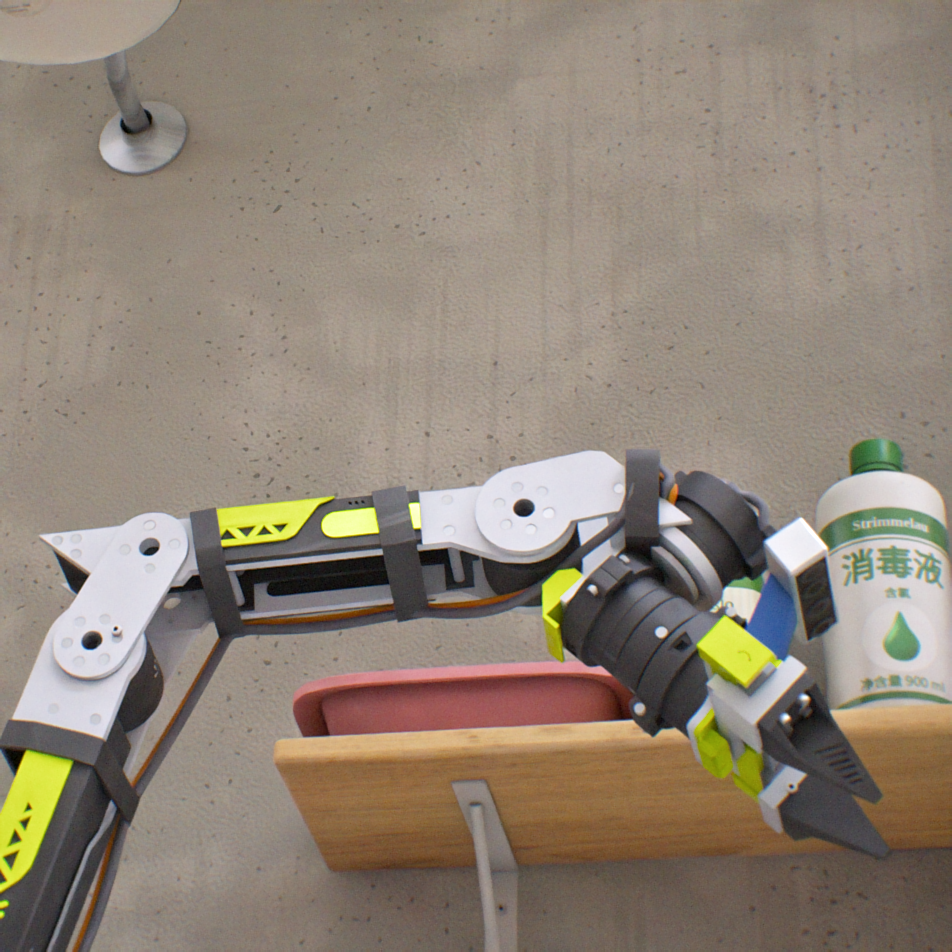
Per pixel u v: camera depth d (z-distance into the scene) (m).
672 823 1.700
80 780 1.397
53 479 2.031
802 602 1.409
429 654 1.874
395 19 2.218
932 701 1.640
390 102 2.168
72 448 2.044
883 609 1.675
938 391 1.903
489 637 1.871
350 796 1.692
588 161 2.089
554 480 1.453
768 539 1.392
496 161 2.109
